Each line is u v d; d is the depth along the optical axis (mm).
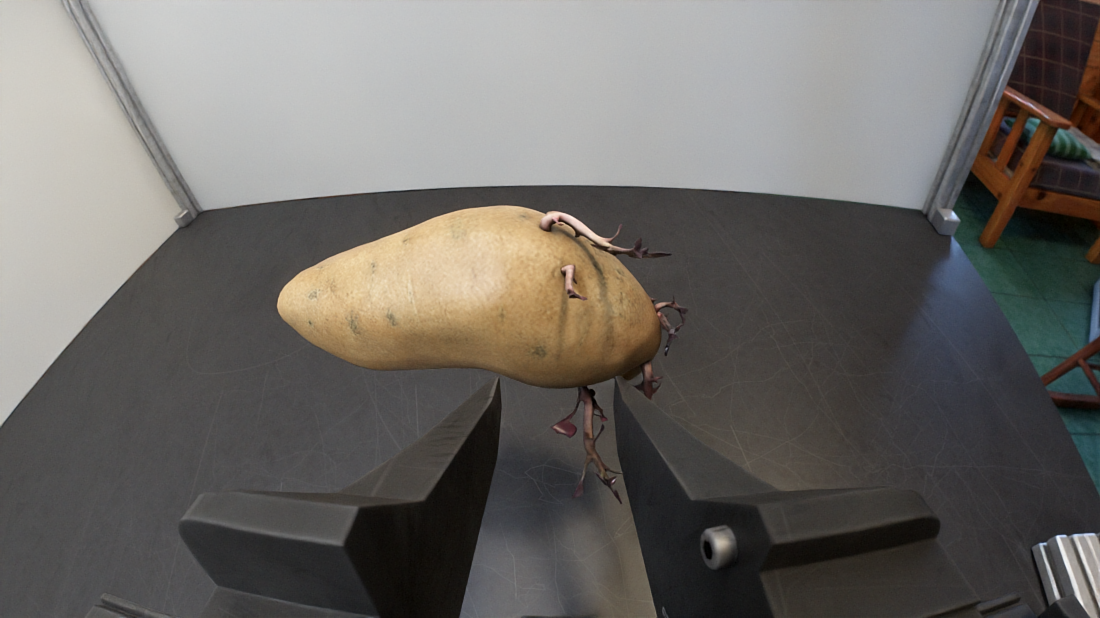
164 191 482
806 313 280
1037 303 1195
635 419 99
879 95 288
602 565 191
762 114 330
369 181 458
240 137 435
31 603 174
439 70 355
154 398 294
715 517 60
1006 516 163
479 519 102
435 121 394
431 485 74
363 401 273
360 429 258
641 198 394
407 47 341
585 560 194
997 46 216
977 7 214
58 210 343
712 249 335
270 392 286
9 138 279
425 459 82
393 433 254
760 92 316
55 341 351
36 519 218
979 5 212
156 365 322
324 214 453
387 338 120
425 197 443
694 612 67
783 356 259
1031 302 1203
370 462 242
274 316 344
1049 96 1296
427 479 76
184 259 446
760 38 285
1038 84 1289
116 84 371
